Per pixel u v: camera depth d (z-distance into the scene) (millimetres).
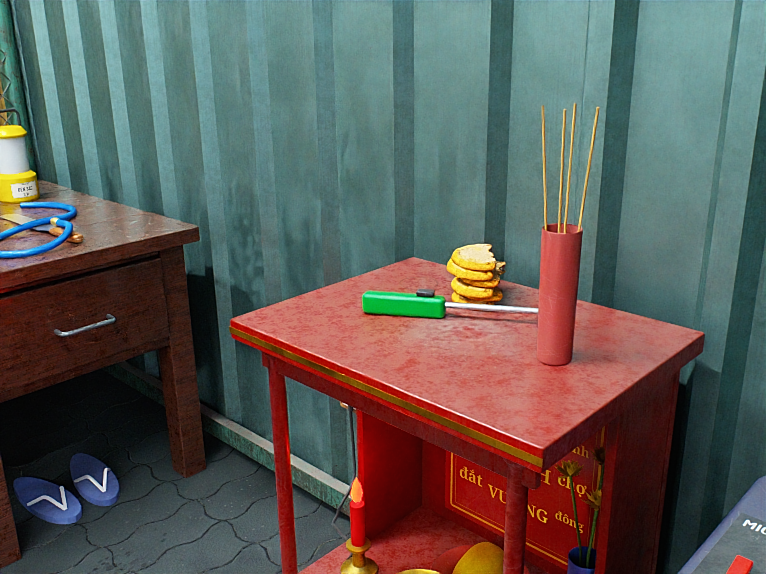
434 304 1031
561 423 772
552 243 850
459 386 852
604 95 1048
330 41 1418
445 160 1306
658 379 903
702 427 1070
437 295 1042
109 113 2001
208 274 1863
